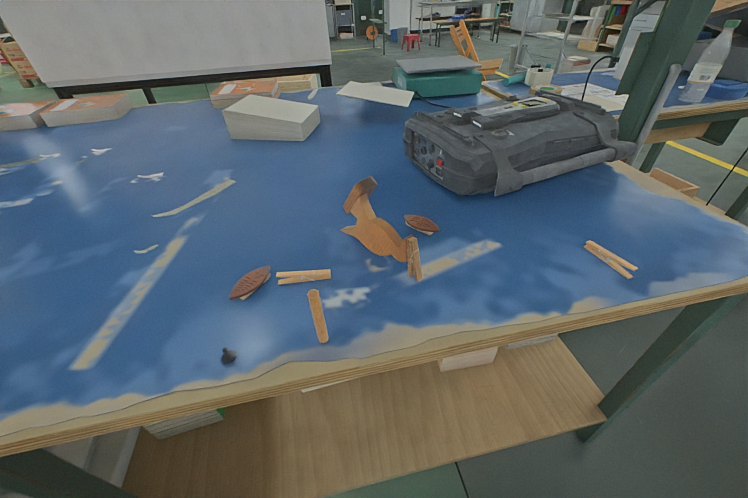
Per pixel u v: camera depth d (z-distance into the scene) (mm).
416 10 8360
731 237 546
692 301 467
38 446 356
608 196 661
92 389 384
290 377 385
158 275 534
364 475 797
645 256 519
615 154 659
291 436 874
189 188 767
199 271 537
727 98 1084
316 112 1058
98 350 426
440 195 693
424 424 882
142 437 888
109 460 805
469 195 688
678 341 651
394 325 436
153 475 817
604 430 940
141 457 850
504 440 844
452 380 975
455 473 942
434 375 990
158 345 428
